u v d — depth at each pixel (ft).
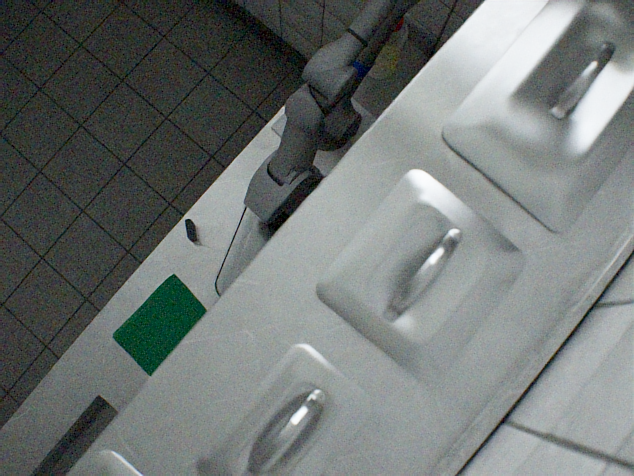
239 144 8.352
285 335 2.724
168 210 8.241
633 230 2.696
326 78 4.093
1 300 8.061
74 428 5.210
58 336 8.040
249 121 8.386
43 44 8.415
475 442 2.572
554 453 1.988
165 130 8.343
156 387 2.686
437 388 2.720
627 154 2.848
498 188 2.813
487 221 2.797
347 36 4.076
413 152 2.817
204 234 5.259
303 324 2.730
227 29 8.504
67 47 8.419
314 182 4.679
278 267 2.751
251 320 2.726
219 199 5.291
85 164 8.268
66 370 5.116
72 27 8.449
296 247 2.761
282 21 7.505
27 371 7.982
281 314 2.732
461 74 2.860
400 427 2.699
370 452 2.685
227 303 2.730
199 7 8.525
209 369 2.700
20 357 7.997
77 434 5.510
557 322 2.716
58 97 8.347
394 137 2.821
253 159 5.332
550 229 2.802
